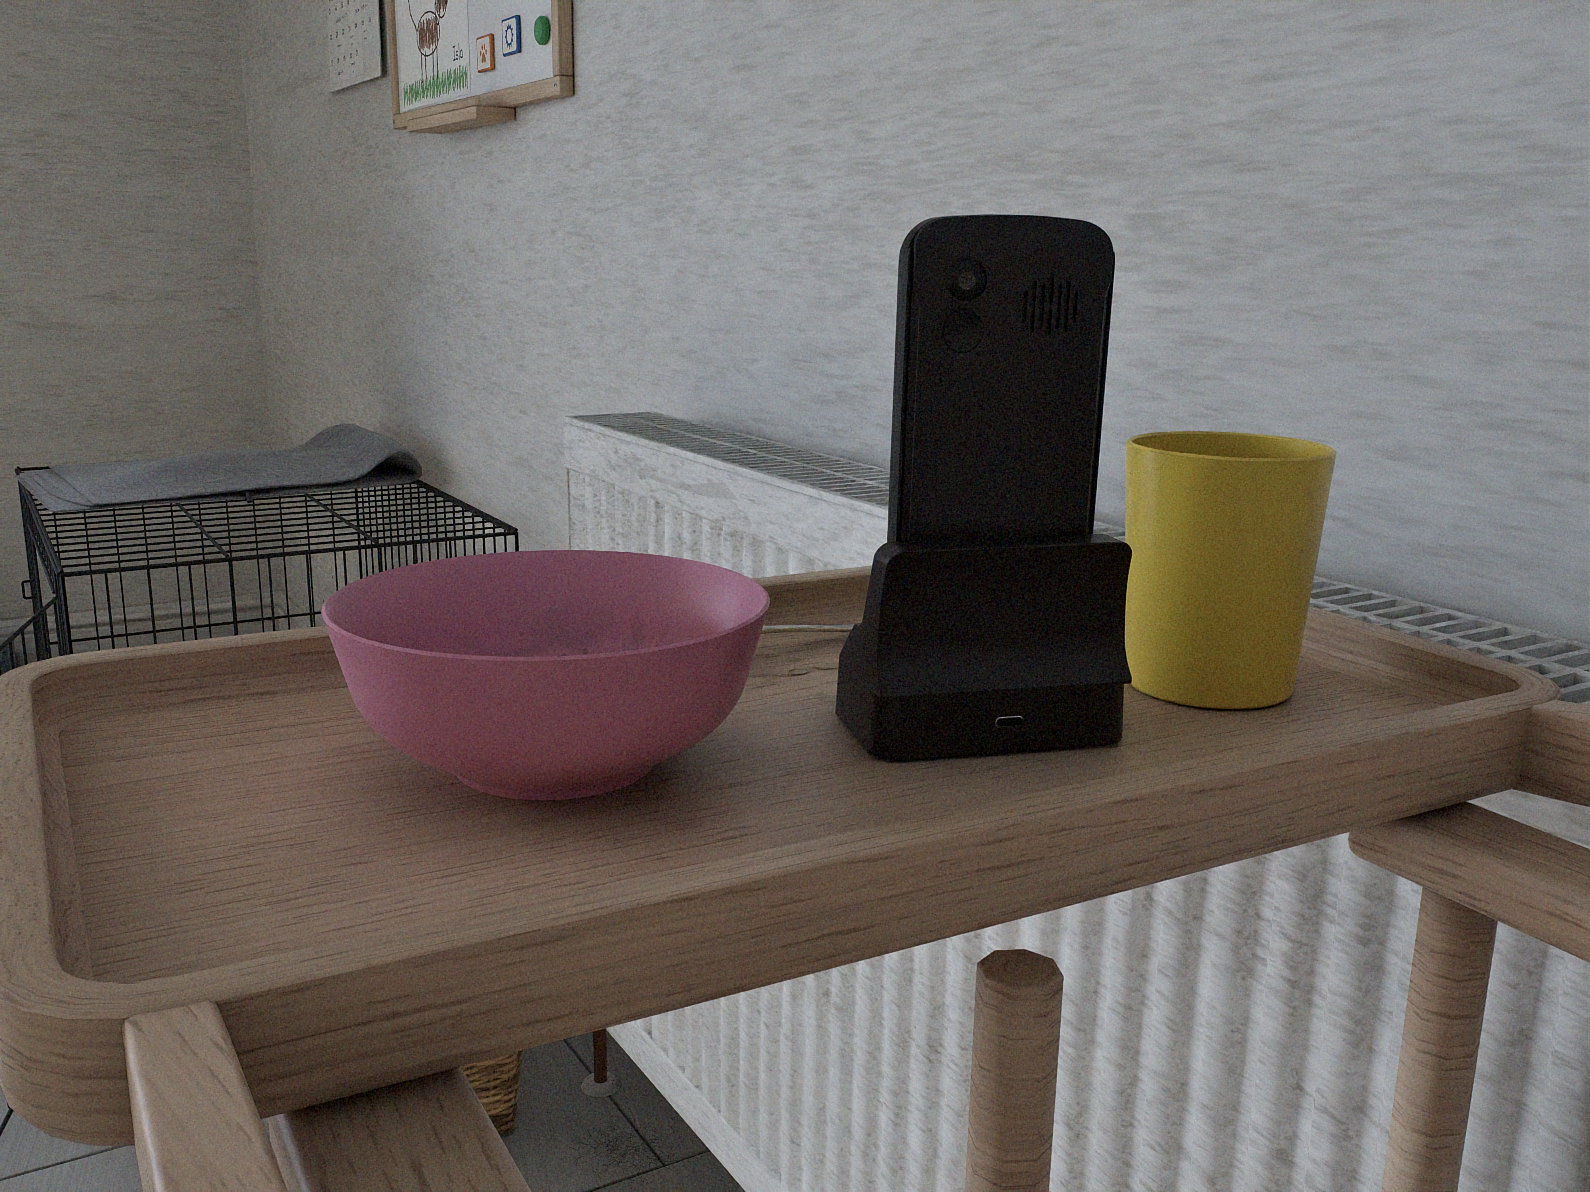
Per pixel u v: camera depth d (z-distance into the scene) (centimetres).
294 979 26.2
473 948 27.8
